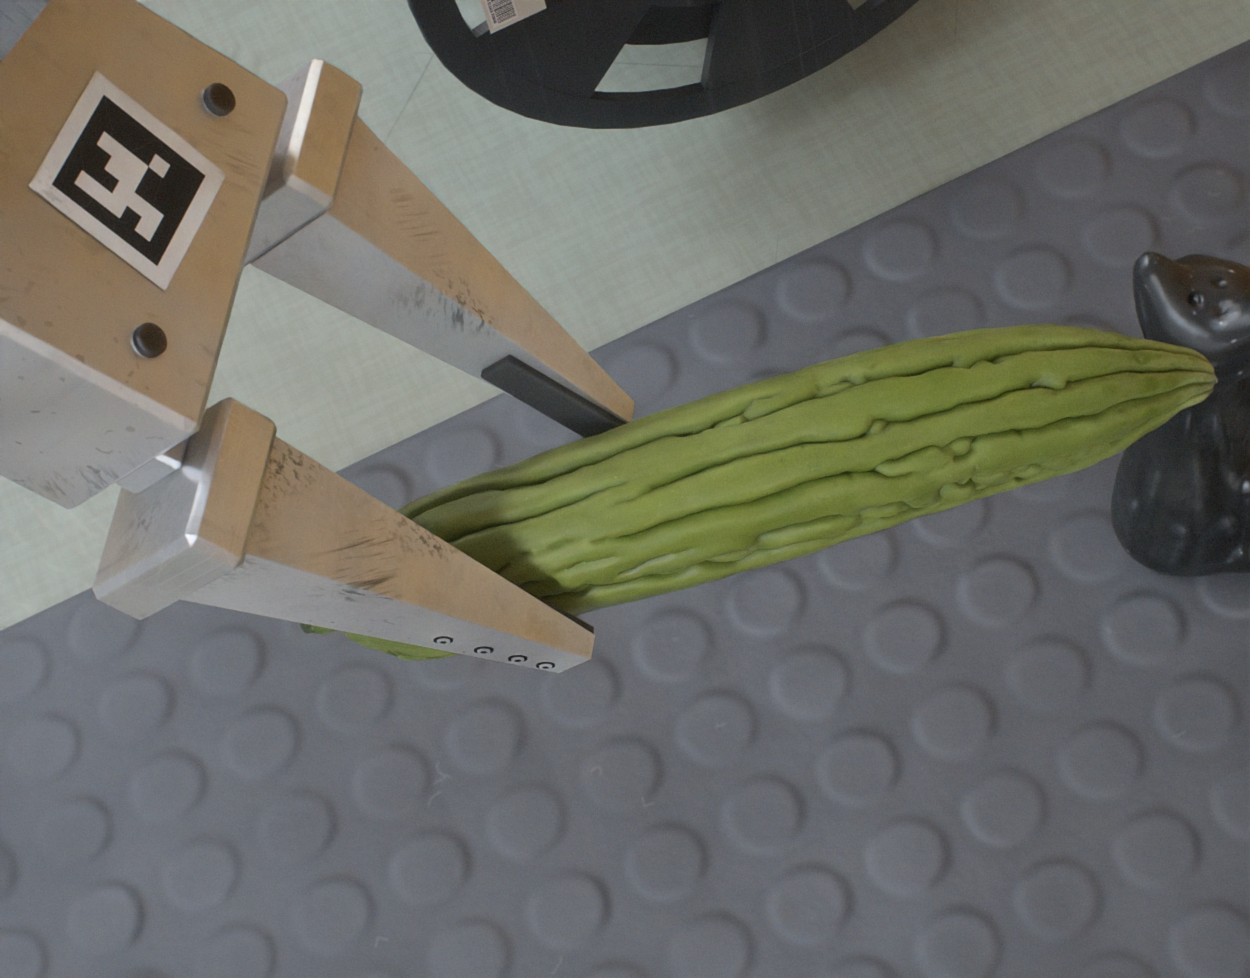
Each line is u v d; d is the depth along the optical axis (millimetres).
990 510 762
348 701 765
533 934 721
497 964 718
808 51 816
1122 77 832
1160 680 728
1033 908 702
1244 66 822
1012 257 802
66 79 472
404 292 532
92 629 790
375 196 525
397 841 741
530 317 547
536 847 733
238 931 735
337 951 728
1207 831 705
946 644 743
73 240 462
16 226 455
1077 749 722
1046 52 842
